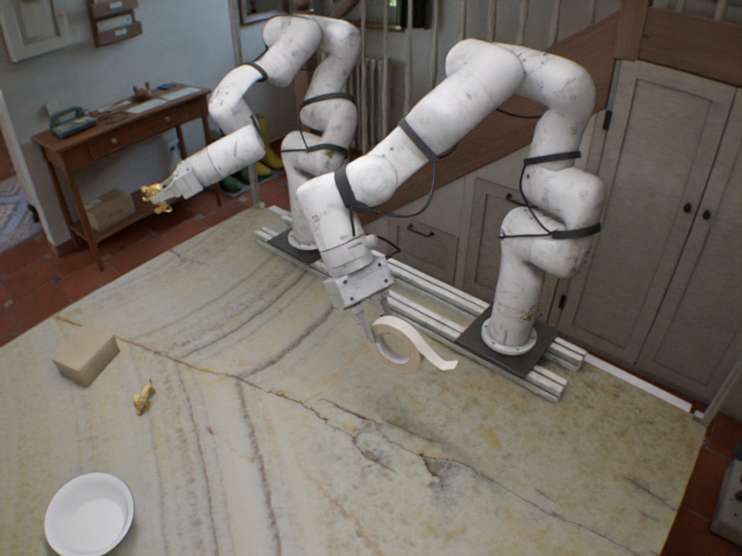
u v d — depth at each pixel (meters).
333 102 1.180
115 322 1.236
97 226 2.580
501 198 2.044
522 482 0.886
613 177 1.682
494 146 1.936
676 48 1.328
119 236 2.923
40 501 0.821
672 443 0.930
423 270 2.551
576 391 1.054
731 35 1.206
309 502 0.862
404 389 1.071
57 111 2.389
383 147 0.816
